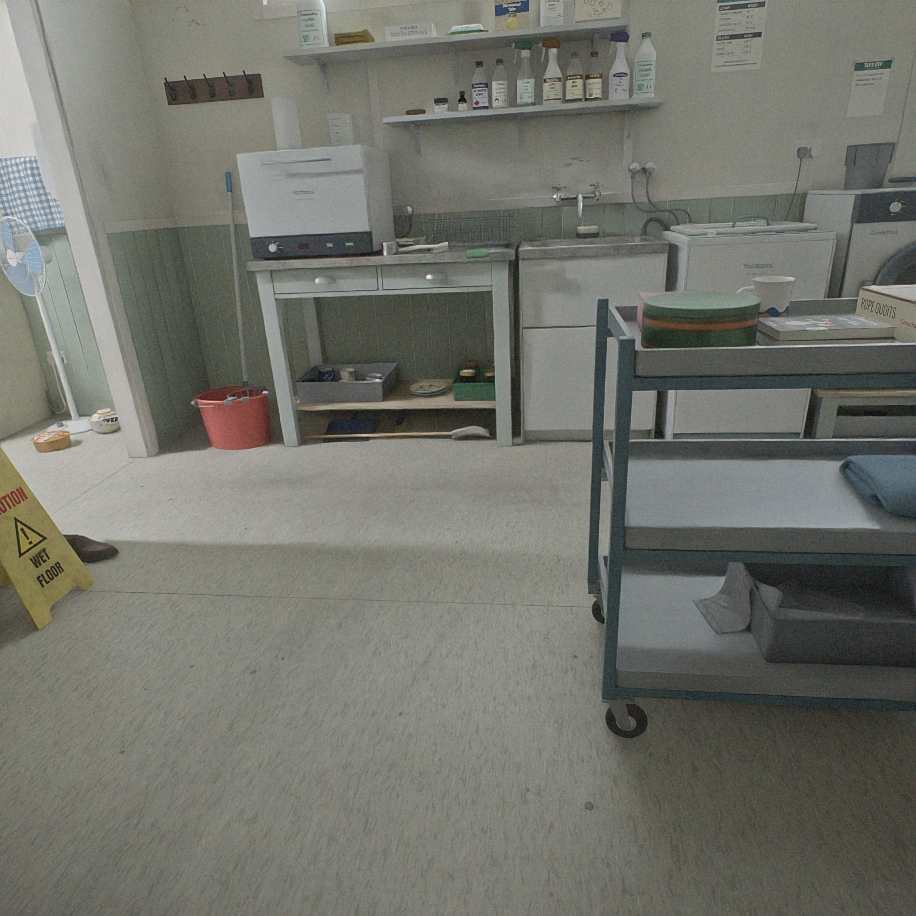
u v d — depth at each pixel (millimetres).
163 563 2164
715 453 1529
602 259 2663
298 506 2522
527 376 2884
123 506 2609
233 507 2545
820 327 1083
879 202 2405
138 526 2433
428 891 1089
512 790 1265
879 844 1123
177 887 1118
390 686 1555
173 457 3107
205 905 1087
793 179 2917
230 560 2159
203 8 2954
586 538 2169
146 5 2979
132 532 2389
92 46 2736
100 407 3848
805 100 2793
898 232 2439
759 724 1386
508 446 3002
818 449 1494
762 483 1369
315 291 2835
